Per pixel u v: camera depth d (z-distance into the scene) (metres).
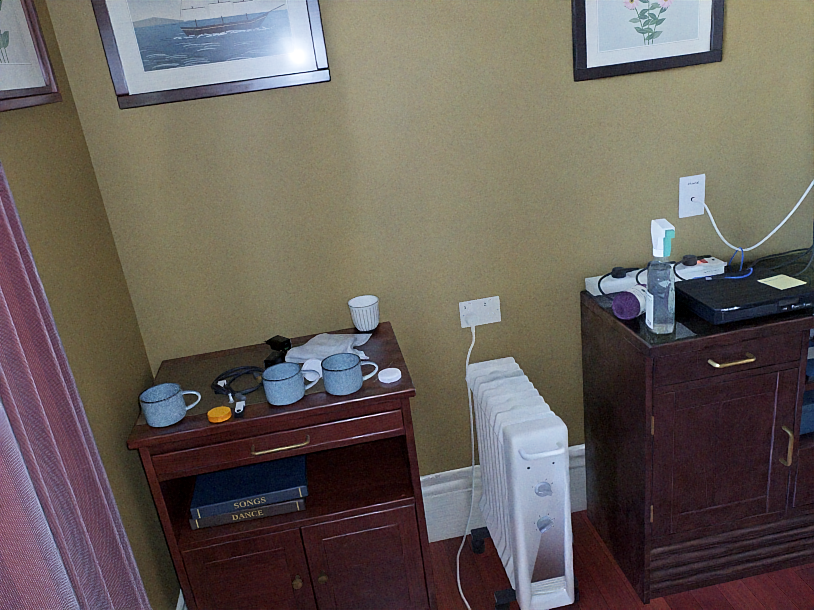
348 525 1.578
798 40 1.792
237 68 1.587
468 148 1.750
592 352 1.869
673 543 1.765
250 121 1.643
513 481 1.566
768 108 1.843
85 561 0.852
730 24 1.749
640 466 1.677
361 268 1.814
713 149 1.859
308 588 1.621
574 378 2.038
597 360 1.842
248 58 1.583
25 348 0.800
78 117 1.577
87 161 1.587
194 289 1.762
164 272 1.734
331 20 1.596
